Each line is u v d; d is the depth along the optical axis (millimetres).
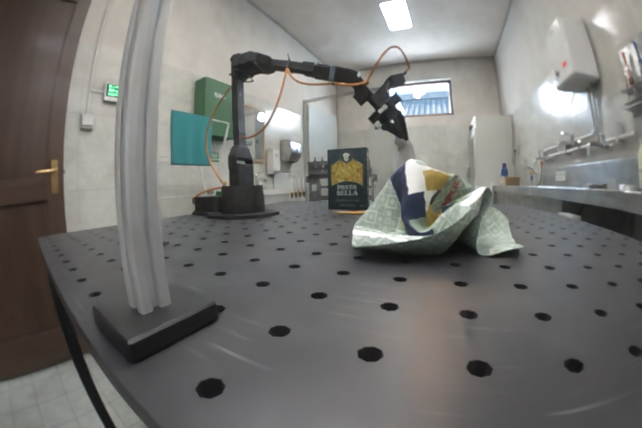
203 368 94
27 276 707
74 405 586
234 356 105
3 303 535
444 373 86
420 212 296
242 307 156
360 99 600
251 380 90
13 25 381
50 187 843
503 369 79
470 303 143
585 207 703
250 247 323
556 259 195
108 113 1222
